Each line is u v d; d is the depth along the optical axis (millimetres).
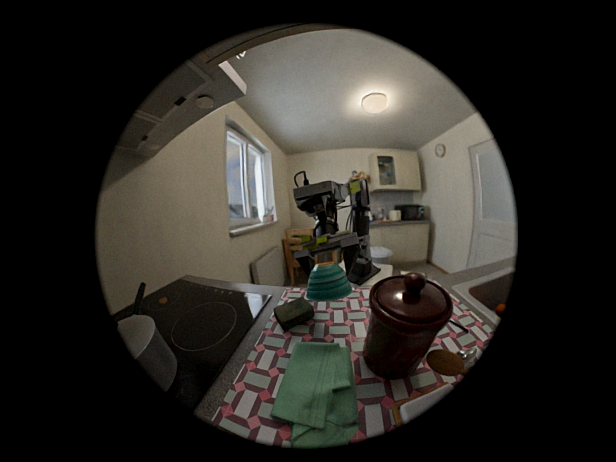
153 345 106
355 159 2488
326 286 251
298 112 1302
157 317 251
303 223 2930
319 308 362
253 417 90
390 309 137
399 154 2019
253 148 1610
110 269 209
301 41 398
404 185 2126
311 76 752
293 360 192
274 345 242
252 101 988
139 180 335
